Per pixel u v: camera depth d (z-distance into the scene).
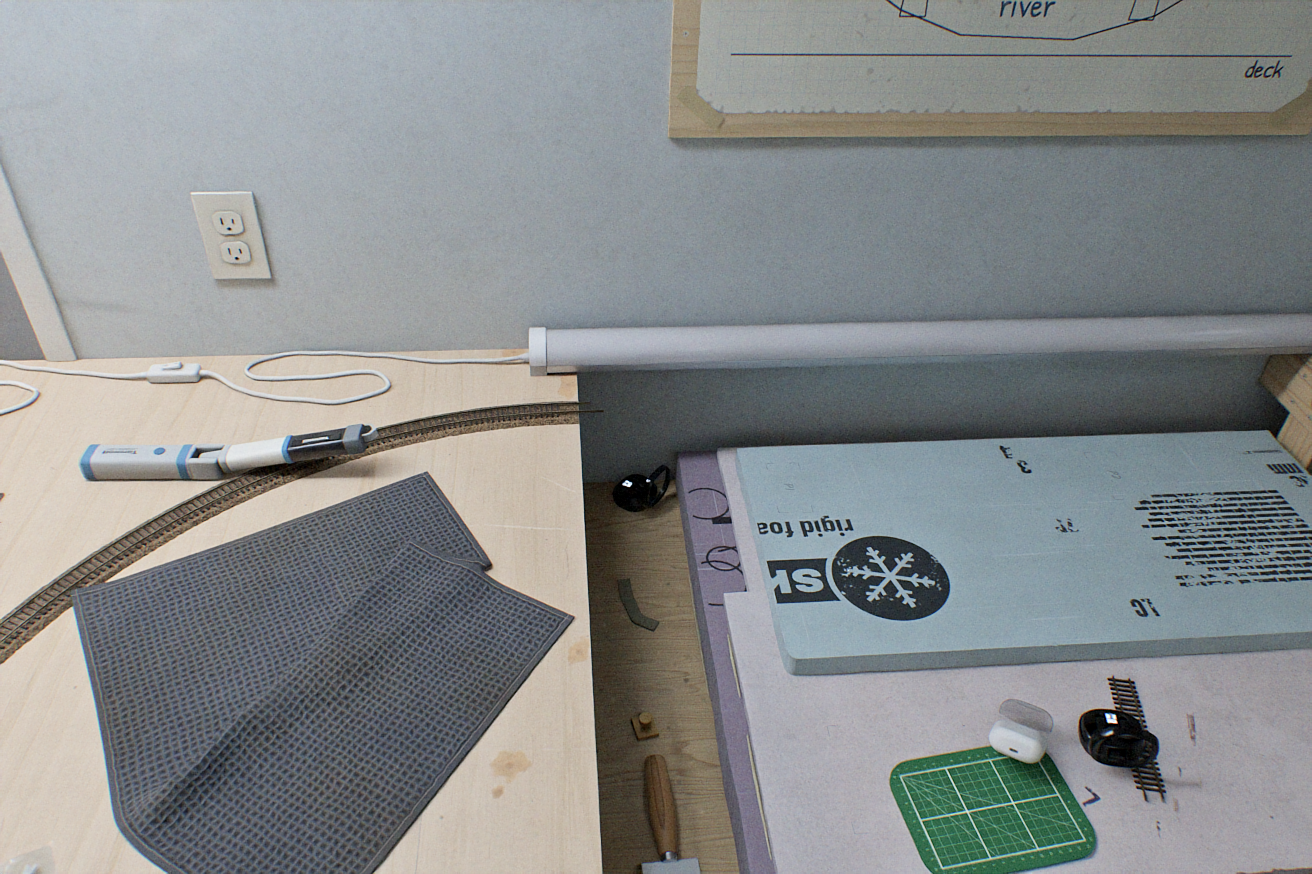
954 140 1.194
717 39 1.089
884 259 1.287
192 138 1.110
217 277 1.212
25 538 1.013
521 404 1.213
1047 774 1.017
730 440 1.452
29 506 1.051
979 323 1.322
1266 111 1.201
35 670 0.884
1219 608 1.171
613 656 1.219
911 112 1.161
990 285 1.327
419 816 0.784
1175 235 1.305
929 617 1.145
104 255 1.186
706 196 1.210
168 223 1.169
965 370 1.412
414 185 1.167
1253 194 1.277
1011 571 1.209
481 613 0.950
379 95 1.099
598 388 1.373
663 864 0.991
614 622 1.262
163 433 1.155
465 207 1.190
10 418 1.168
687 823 1.047
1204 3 1.113
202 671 0.886
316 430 1.168
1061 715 1.080
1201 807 0.996
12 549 1.000
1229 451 1.412
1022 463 1.376
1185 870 0.943
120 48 1.045
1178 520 1.291
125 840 0.761
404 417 1.193
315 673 0.874
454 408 1.211
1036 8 1.100
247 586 0.967
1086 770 1.026
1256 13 1.125
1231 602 1.179
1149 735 0.976
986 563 1.219
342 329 1.278
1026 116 1.177
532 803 0.796
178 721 0.844
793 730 1.054
